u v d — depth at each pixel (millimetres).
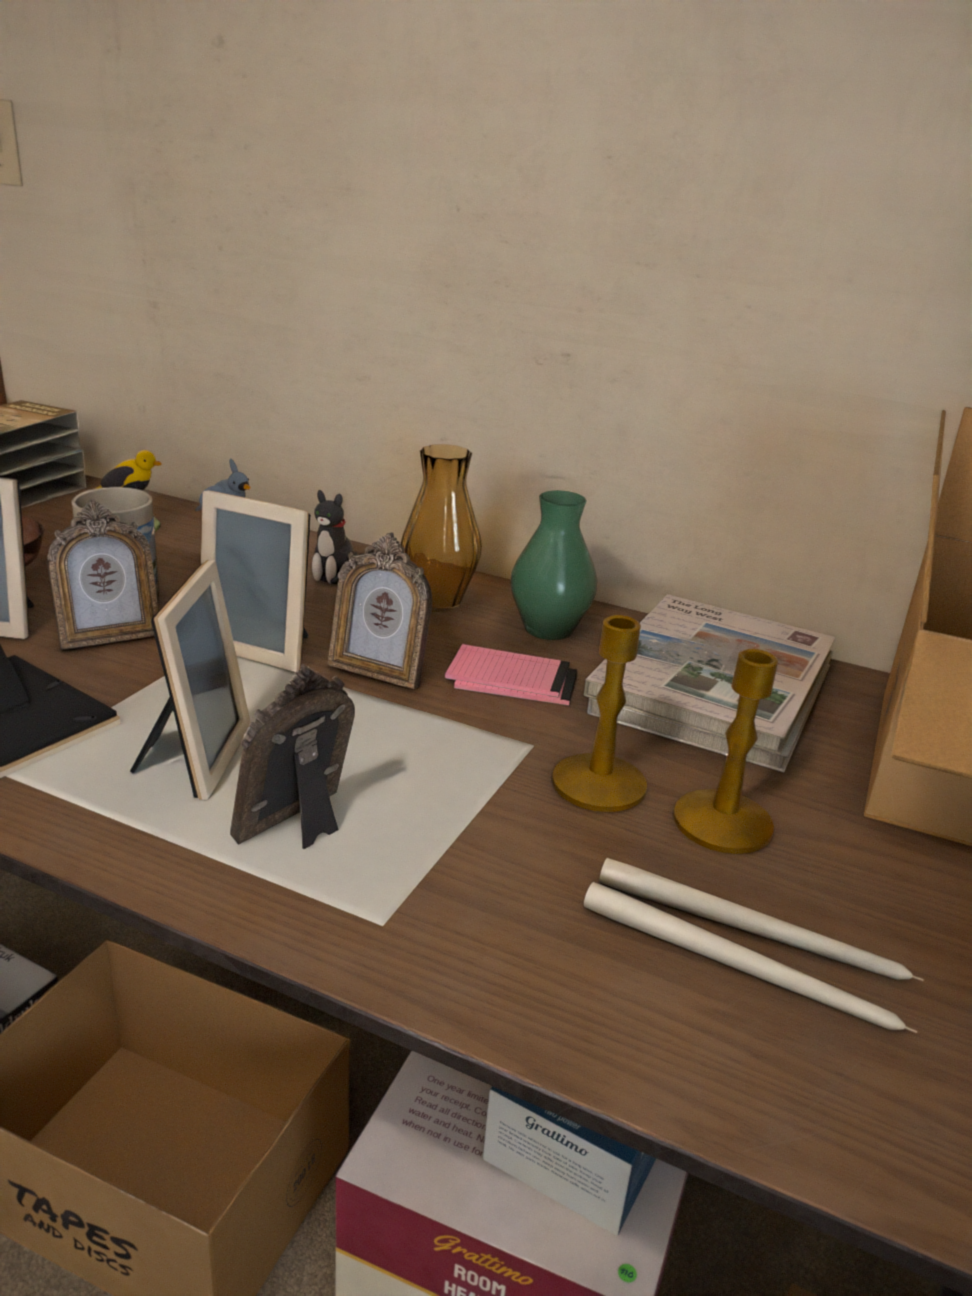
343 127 1281
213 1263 1123
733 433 1222
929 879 882
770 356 1169
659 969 765
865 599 1231
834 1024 728
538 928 796
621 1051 694
